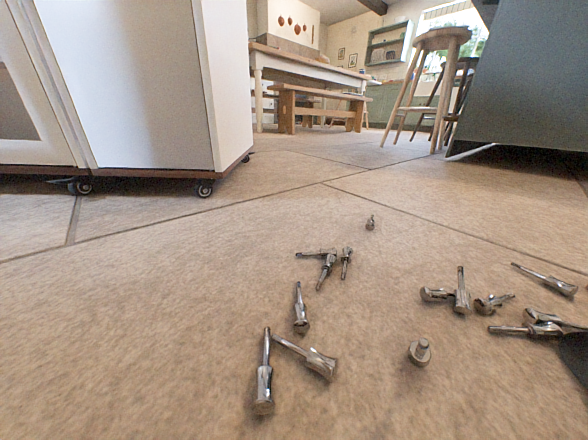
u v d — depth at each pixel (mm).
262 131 2380
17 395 137
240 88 593
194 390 143
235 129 540
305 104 3566
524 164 1063
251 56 1885
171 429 125
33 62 336
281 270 258
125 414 131
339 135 2321
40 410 131
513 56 779
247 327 187
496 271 274
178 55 340
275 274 251
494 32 799
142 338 174
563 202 540
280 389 146
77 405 134
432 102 3737
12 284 220
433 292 215
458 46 1223
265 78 2557
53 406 133
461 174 789
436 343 181
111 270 245
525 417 138
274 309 206
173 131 390
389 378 155
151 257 270
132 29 323
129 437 122
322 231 350
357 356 168
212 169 426
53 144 391
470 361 169
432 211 448
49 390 140
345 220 392
